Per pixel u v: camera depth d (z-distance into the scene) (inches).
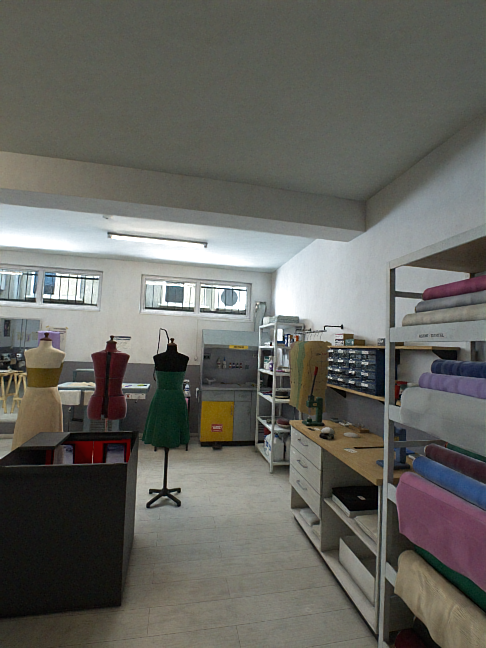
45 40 53.68
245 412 189.75
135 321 201.61
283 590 76.35
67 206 97.44
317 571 83.52
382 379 87.95
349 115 69.46
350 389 99.62
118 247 174.87
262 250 170.75
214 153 85.73
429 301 56.73
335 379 115.52
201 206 97.82
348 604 72.47
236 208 100.10
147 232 149.50
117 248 176.81
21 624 63.01
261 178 97.70
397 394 70.73
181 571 81.61
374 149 80.97
